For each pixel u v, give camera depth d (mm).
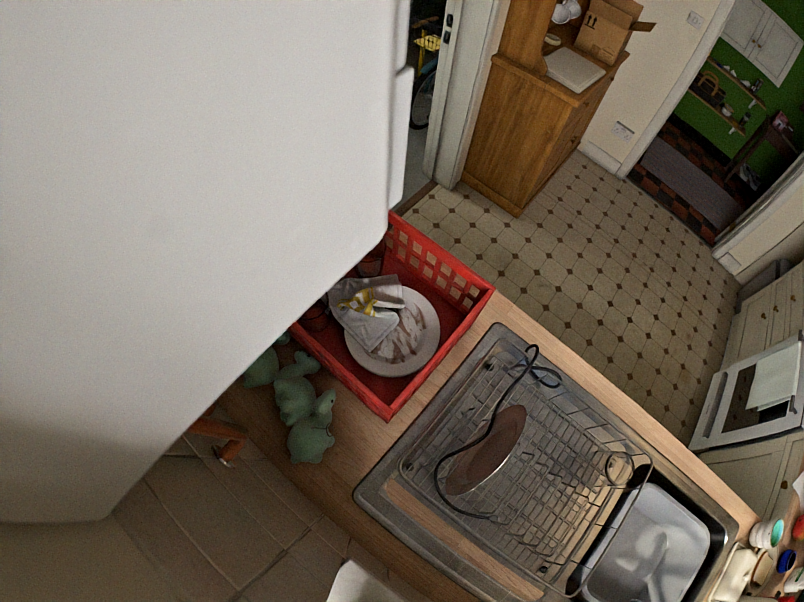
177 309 117
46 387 79
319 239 169
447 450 693
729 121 2193
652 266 2027
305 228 153
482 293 688
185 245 103
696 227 2225
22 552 72
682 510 648
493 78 1507
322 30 88
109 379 104
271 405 704
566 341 1778
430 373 722
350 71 110
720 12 1034
